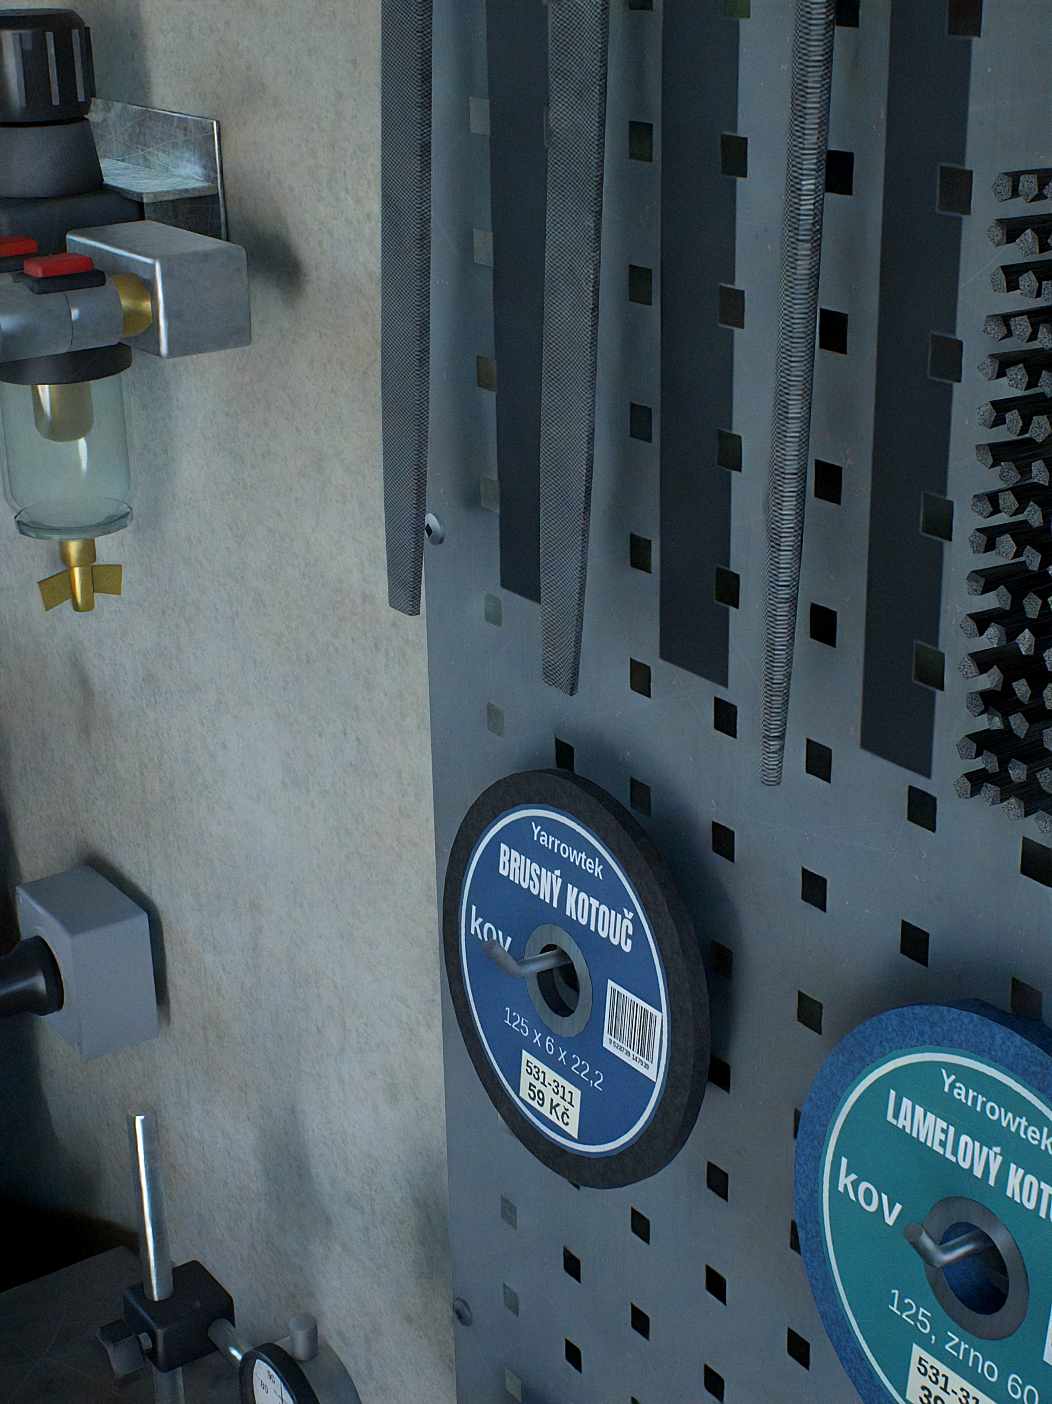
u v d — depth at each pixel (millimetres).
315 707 872
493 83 616
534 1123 657
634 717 632
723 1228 656
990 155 470
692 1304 680
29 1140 1332
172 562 955
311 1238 1002
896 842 548
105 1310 1137
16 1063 1318
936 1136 509
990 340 483
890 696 537
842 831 565
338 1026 924
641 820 641
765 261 538
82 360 841
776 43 517
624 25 562
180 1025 1077
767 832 592
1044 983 516
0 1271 1264
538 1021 647
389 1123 905
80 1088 1228
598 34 510
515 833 643
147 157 875
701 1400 689
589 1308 735
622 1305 717
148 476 954
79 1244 1298
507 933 654
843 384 525
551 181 536
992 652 427
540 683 669
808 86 457
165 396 921
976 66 467
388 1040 888
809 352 478
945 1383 518
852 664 546
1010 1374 499
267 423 849
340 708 854
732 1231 652
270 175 801
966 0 507
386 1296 948
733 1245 653
